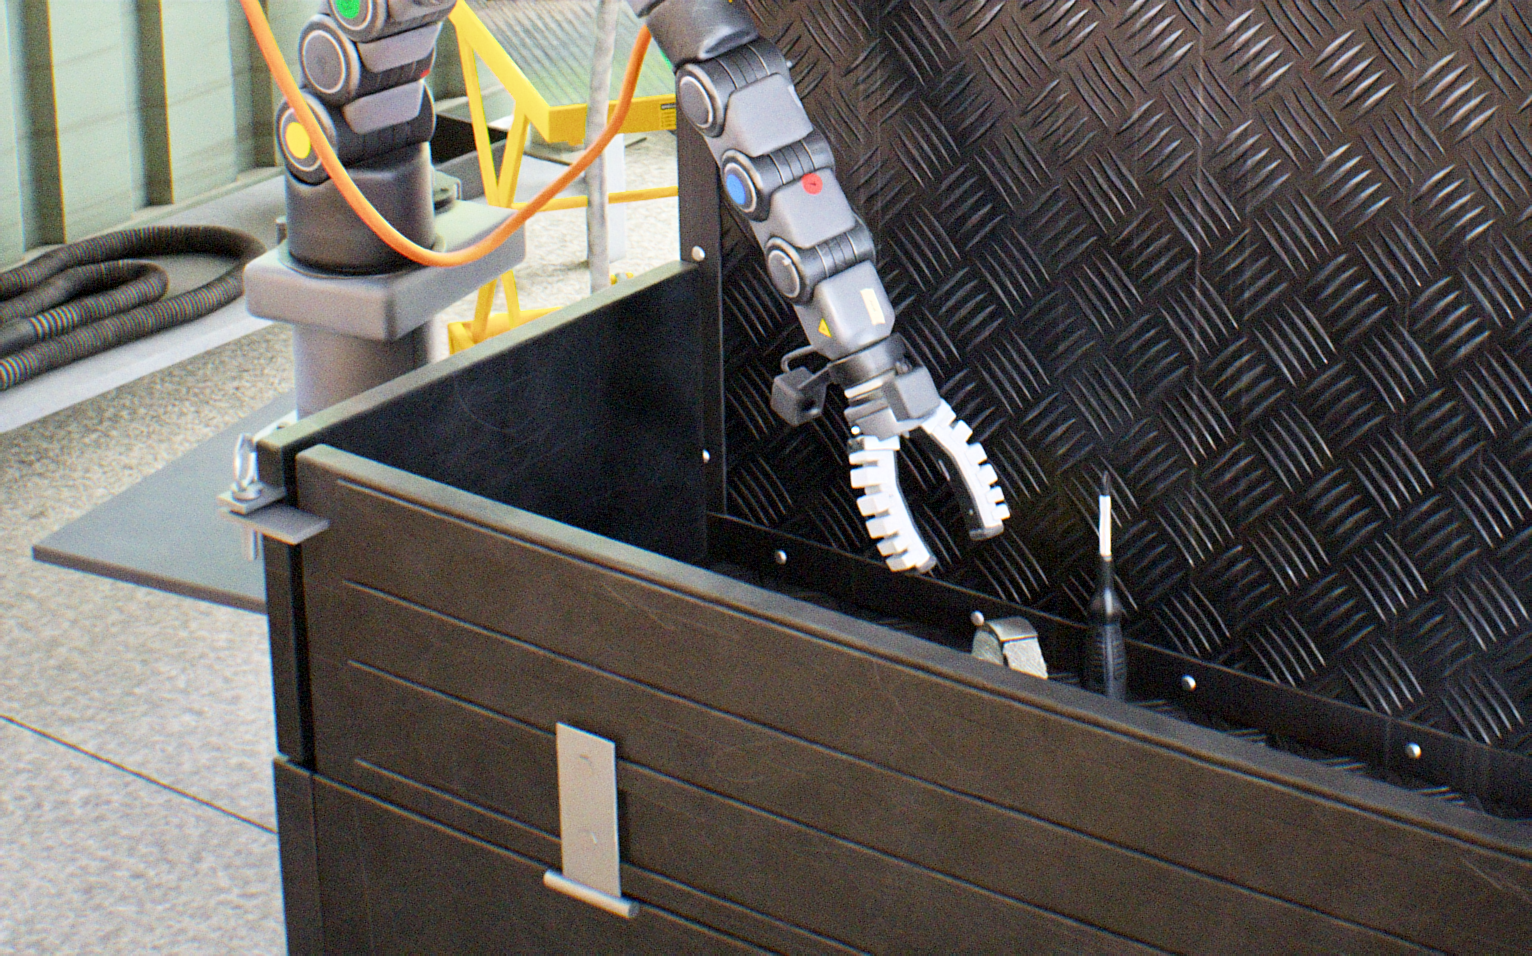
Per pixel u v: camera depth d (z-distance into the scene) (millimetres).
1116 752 1936
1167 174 2316
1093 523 2410
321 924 2345
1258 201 2282
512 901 2234
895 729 2026
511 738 2195
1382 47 2208
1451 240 2210
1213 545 2359
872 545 2521
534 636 2170
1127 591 2406
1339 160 2242
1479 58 2172
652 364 2522
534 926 2228
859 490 2517
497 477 2419
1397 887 1858
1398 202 2225
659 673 2118
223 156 5635
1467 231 2202
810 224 2352
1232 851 1913
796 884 2095
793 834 2082
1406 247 2229
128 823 4019
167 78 5522
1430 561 2268
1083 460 2403
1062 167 2360
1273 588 2340
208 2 5562
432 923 2281
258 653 4401
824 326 2355
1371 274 2247
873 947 2072
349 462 2242
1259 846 1902
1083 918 1980
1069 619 2439
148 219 5520
